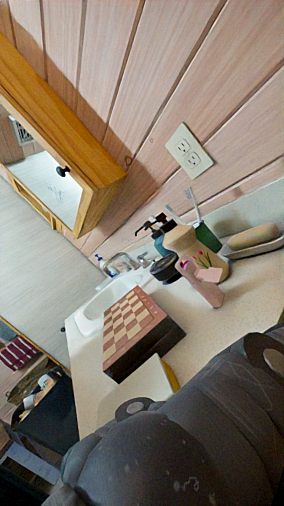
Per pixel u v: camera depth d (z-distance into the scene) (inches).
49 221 68.57
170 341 9.89
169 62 12.37
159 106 14.80
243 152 13.39
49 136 19.55
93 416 9.40
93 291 73.09
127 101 16.22
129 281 35.65
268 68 9.86
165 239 12.49
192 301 12.72
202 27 10.30
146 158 19.40
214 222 18.91
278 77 9.86
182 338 10.04
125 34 12.80
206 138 14.37
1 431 47.26
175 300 14.46
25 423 41.04
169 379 7.15
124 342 10.28
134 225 31.27
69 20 14.46
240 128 12.49
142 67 13.59
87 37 14.52
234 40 9.91
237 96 11.43
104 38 13.81
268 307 8.20
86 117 20.62
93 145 21.57
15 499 16.85
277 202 13.73
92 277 74.02
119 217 32.63
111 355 9.97
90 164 20.91
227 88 11.46
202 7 9.80
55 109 20.39
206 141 14.94
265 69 9.95
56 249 70.25
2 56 19.00
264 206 14.54
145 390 7.17
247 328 7.97
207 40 10.54
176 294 15.25
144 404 2.42
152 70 13.32
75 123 21.12
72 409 46.64
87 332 20.51
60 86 19.80
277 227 13.06
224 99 11.93
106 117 18.89
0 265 61.65
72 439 44.87
